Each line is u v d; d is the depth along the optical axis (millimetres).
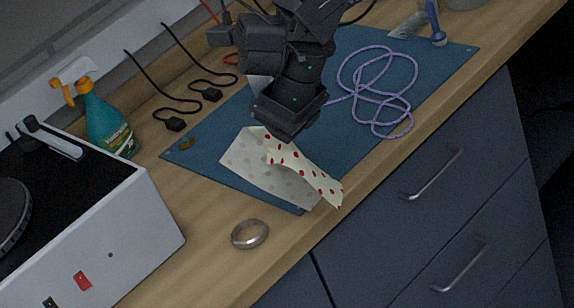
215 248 1448
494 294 1824
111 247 1388
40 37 1751
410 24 1789
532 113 2104
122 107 1888
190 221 1528
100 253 1377
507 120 1712
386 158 1486
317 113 1272
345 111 1625
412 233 1601
